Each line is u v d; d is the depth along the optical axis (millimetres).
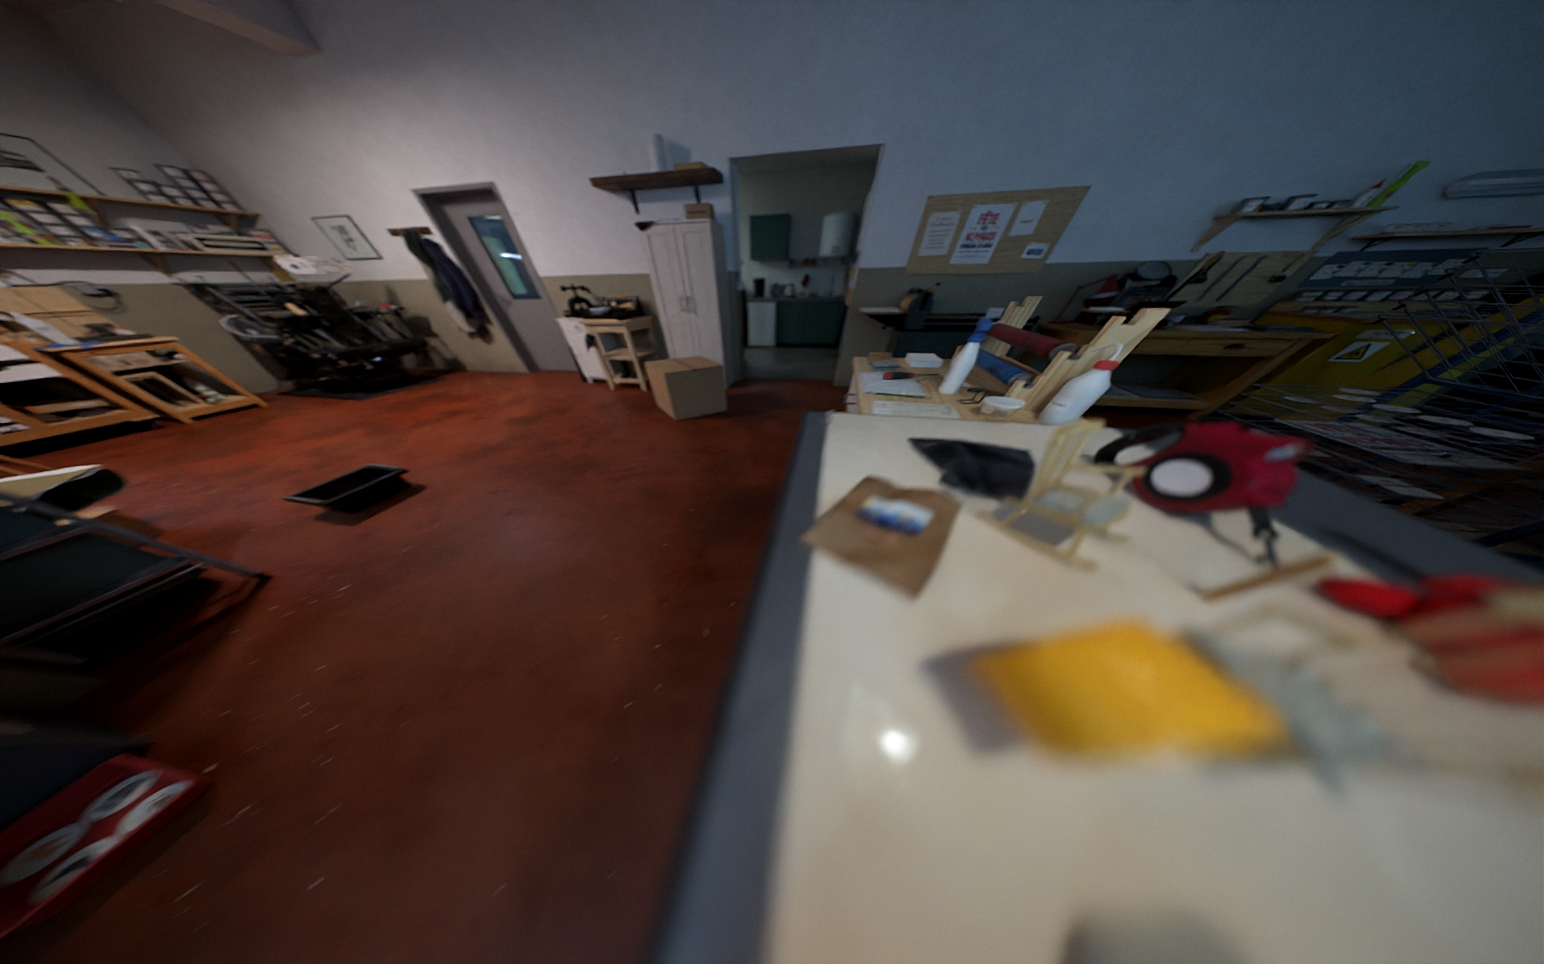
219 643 1054
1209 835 168
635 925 578
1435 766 190
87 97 2550
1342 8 1457
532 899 605
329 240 3296
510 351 3963
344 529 1540
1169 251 2167
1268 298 2251
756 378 3752
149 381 2741
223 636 1075
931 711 218
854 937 144
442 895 611
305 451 2284
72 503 1415
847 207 4218
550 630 1073
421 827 688
